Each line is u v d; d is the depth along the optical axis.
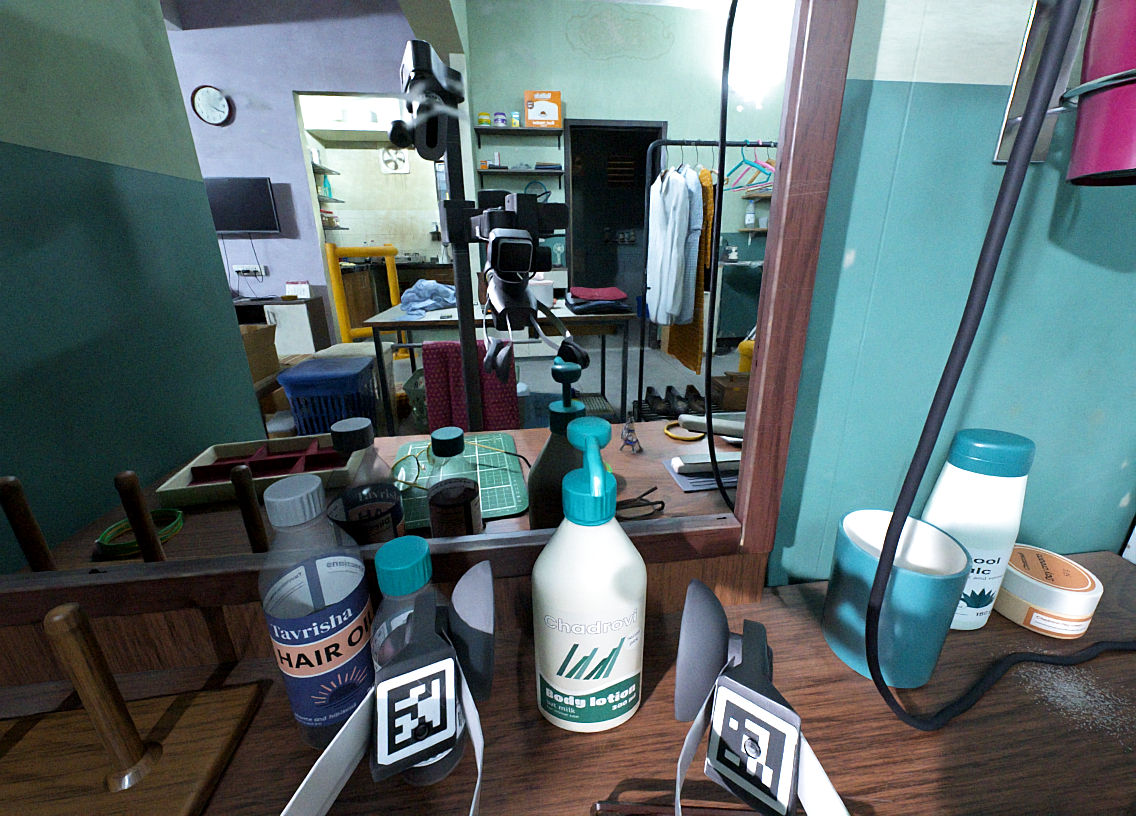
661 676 0.320
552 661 0.268
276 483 0.248
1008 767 0.263
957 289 0.353
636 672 0.280
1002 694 0.305
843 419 0.377
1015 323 0.370
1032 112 0.152
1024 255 0.351
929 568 0.330
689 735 0.098
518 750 0.274
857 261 0.335
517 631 0.359
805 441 0.379
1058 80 0.309
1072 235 0.351
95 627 0.311
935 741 0.277
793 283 0.284
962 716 0.291
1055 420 0.407
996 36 0.299
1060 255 0.356
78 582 0.286
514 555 0.321
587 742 0.278
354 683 0.269
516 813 0.244
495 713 0.296
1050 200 0.340
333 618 0.250
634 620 0.263
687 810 0.228
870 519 0.349
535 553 0.322
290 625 0.241
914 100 0.305
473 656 0.124
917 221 0.331
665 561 0.340
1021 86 0.307
